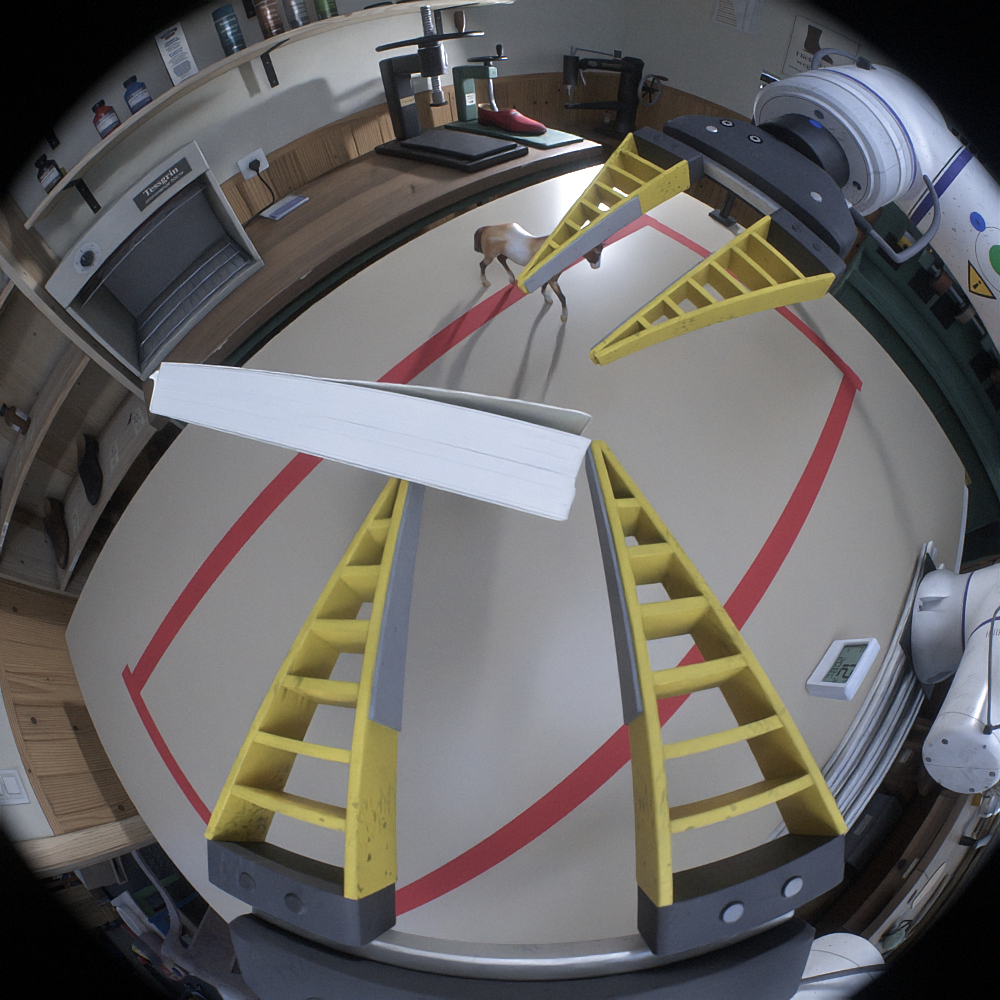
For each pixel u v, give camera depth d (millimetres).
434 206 654
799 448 459
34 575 464
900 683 327
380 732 65
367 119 681
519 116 708
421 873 317
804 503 435
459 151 650
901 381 504
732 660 59
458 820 344
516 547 435
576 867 317
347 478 467
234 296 583
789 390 489
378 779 59
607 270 564
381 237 637
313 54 338
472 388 497
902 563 395
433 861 324
